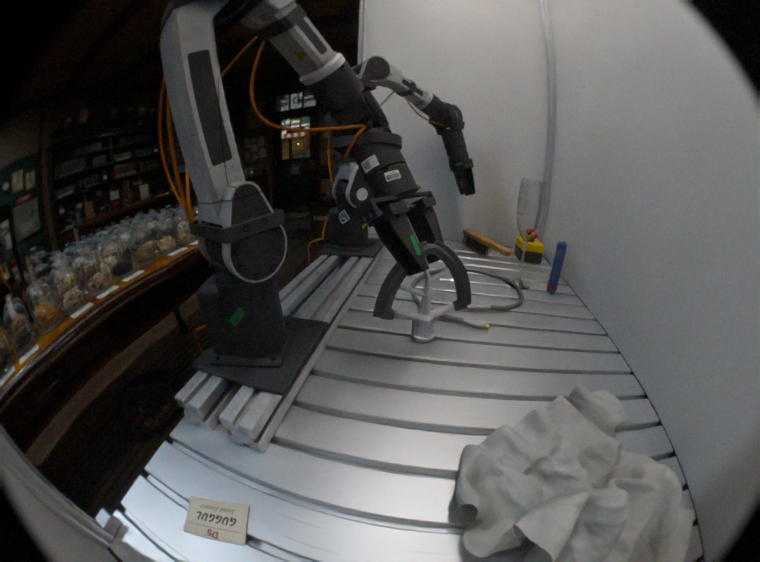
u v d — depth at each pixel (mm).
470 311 475
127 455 732
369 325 434
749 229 84
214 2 100
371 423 270
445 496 196
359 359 362
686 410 171
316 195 5188
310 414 277
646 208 286
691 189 176
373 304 493
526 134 663
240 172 205
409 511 185
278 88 4190
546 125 632
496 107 645
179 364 1333
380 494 199
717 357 137
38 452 413
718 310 143
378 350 379
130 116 2267
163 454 197
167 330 1629
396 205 298
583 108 430
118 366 1218
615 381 297
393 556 148
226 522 154
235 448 226
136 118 2436
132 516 128
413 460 231
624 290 358
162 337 1550
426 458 233
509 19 478
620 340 357
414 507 188
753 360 77
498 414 276
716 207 135
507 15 471
